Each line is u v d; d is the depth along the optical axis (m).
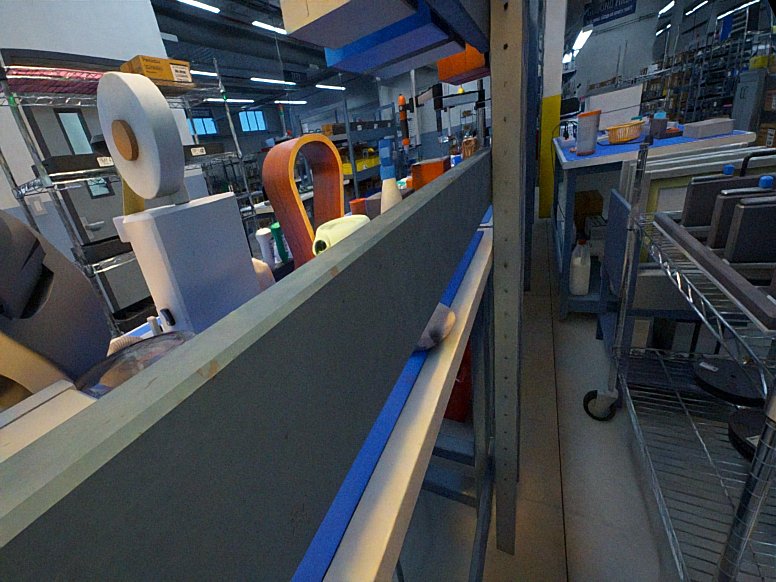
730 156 1.168
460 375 1.784
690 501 1.053
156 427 0.083
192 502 0.092
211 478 0.098
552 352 1.816
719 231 0.679
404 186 1.256
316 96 16.501
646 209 1.238
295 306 0.131
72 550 0.069
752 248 0.608
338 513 0.243
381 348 0.205
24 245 0.214
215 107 14.433
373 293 0.193
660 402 1.395
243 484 0.109
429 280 0.293
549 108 3.667
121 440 0.077
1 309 0.192
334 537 0.228
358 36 0.407
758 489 0.452
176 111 3.463
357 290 0.175
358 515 0.241
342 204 0.687
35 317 0.211
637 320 1.388
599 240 2.559
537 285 2.550
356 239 0.198
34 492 0.065
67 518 0.068
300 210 0.600
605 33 10.686
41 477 0.069
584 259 1.944
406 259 0.240
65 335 0.228
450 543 1.077
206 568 0.097
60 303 0.232
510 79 0.585
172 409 0.086
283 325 0.124
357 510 0.245
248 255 0.523
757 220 0.592
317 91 16.303
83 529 0.070
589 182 3.218
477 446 0.973
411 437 0.295
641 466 1.176
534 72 2.004
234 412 0.105
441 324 0.398
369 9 0.337
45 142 2.562
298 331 0.132
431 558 1.050
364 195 4.046
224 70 12.636
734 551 0.498
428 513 1.178
